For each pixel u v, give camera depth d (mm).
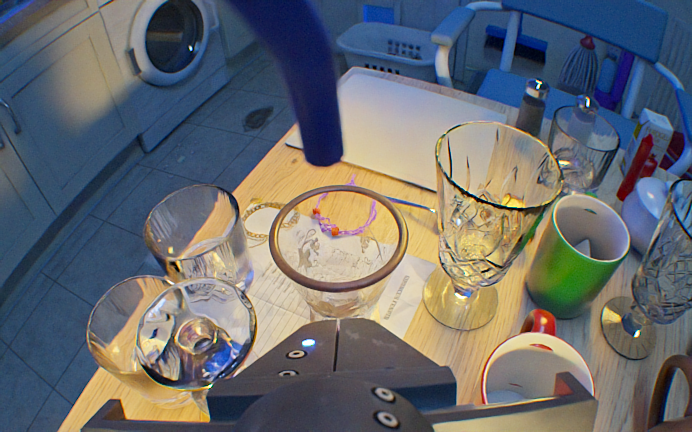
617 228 344
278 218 296
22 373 1228
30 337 1304
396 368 134
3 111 1010
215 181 1628
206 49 1774
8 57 936
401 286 428
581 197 355
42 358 1256
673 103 1326
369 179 511
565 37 1466
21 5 886
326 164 66
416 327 403
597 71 1438
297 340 181
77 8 1070
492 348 386
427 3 1679
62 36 1075
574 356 278
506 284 421
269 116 1838
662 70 602
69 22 1069
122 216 1574
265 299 430
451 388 119
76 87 1244
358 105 589
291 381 129
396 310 414
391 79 635
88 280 1418
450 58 1861
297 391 103
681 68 1176
